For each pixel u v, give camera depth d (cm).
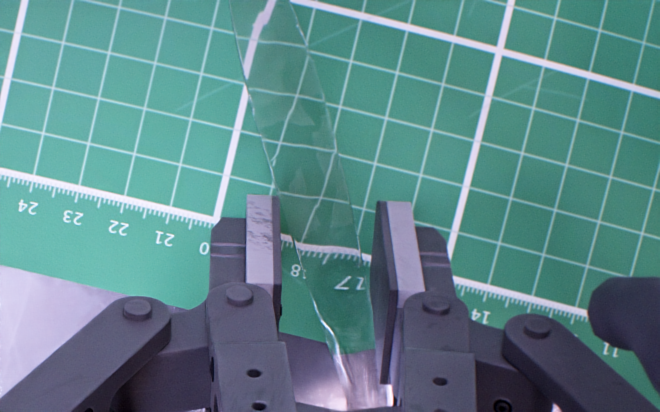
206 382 29.6
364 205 34.0
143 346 28.3
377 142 33.7
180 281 34.8
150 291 34.9
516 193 33.6
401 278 30.2
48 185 34.6
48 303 35.5
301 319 34.7
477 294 34.2
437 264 31.4
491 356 28.9
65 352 28.1
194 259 34.6
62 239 34.8
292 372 35.2
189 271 34.7
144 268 34.8
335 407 35.3
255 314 29.1
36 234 34.9
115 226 34.7
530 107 33.1
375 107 33.5
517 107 33.2
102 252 34.8
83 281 35.0
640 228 33.4
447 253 31.8
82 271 35.0
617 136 33.1
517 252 33.9
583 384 27.4
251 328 28.7
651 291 14.1
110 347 28.2
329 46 33.3
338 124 33.7
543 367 27.8
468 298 34.2
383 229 31.7
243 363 27.0
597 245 33.6
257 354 27.2
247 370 26.8
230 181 34.2
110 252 34.8
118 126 34.2
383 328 30.9
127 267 34.8
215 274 31.1
